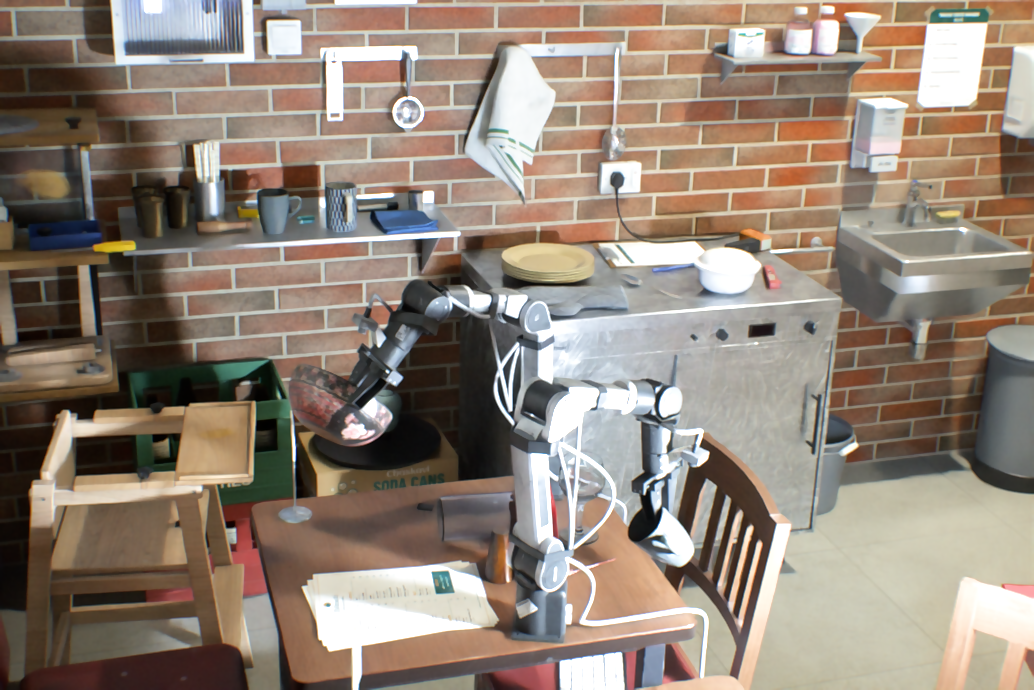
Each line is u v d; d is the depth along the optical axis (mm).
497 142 3778
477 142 3868
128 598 3785
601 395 2257
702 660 2451
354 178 3833
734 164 4177
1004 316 4686
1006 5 4265
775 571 2507
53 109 3505
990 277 4135
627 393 2304
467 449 4092
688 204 4173
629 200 4110
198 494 2870
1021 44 4333
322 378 2453
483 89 3856
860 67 4110
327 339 3975
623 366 3610
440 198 3929
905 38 4199
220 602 3196
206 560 2911
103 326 3766
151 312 3792
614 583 2497
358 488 3796
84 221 3525
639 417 2366
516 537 2305
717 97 4083
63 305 3713
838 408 4611
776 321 3680
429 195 3911
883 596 3915
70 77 3517
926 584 3984
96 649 3555
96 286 3714
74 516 3099
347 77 3730
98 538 3010
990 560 4124
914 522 4333
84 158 3529
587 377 3589
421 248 3964
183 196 3710
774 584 2517
